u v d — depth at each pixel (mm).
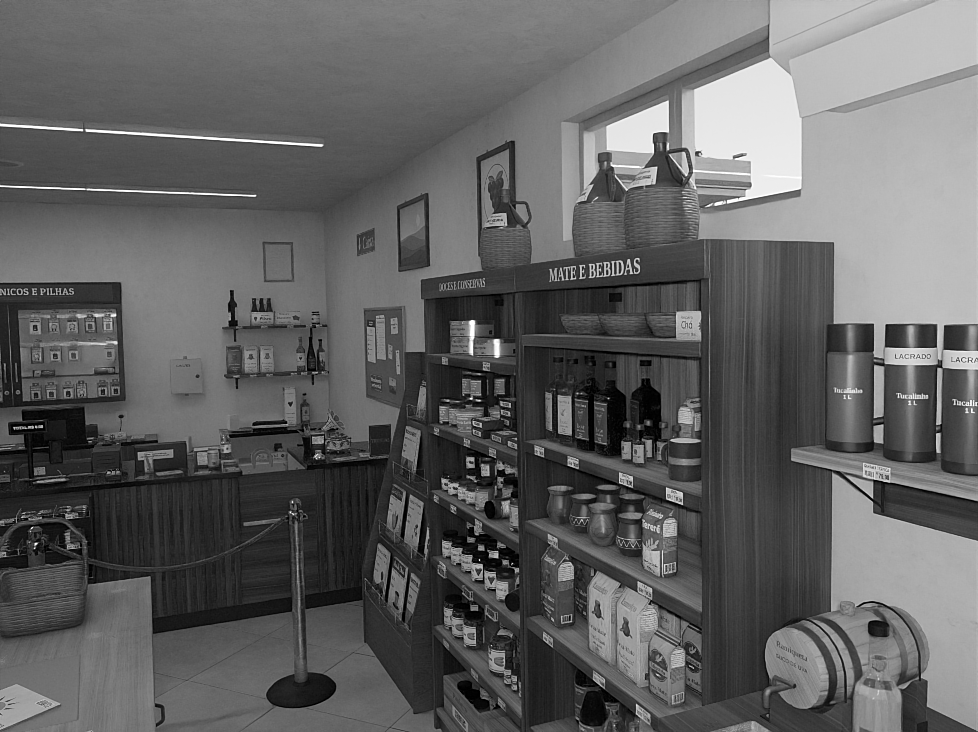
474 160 3797
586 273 2133
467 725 3238
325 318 6989
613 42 2662
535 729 2592
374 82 3105
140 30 2493
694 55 2282
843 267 1829
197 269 6549
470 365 2940
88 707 1949
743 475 1754
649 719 1957
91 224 6221
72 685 2068
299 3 2305
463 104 3459
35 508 4331
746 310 1735
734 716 1608
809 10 1608
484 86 3189
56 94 3178
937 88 1595
